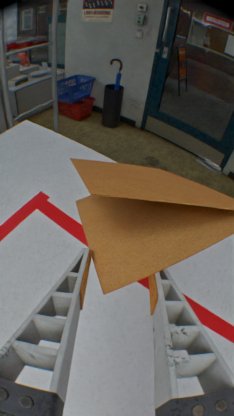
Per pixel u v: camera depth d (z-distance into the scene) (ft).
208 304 1.298
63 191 1.734
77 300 0.288
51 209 1.623
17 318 1.150
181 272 1.422
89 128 7.316
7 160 1.916
